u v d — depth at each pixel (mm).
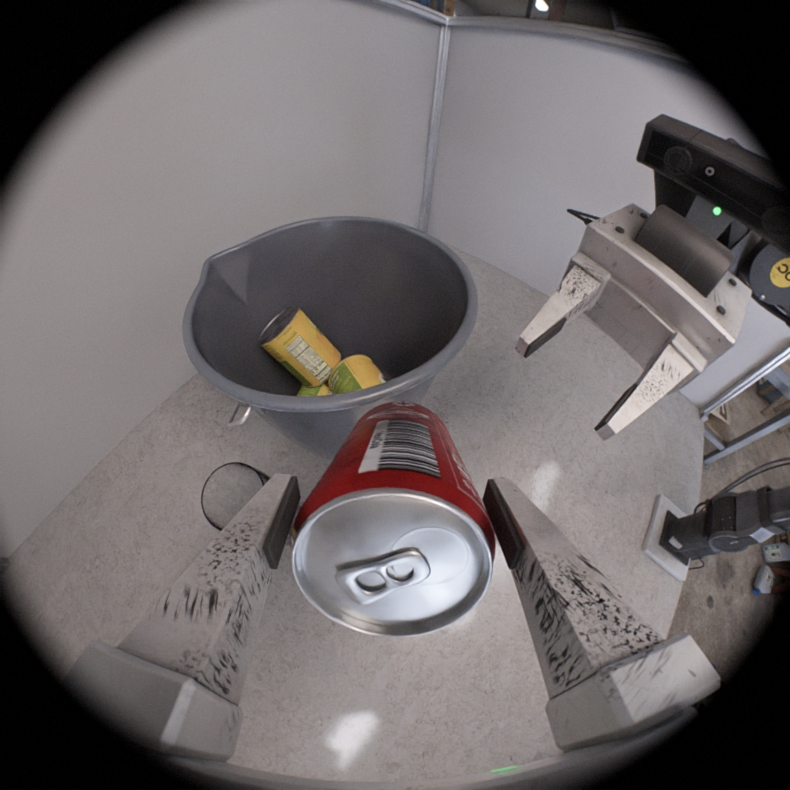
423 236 331
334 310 470
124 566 313
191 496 398
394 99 445
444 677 279
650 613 300
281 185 428
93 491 370
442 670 285
